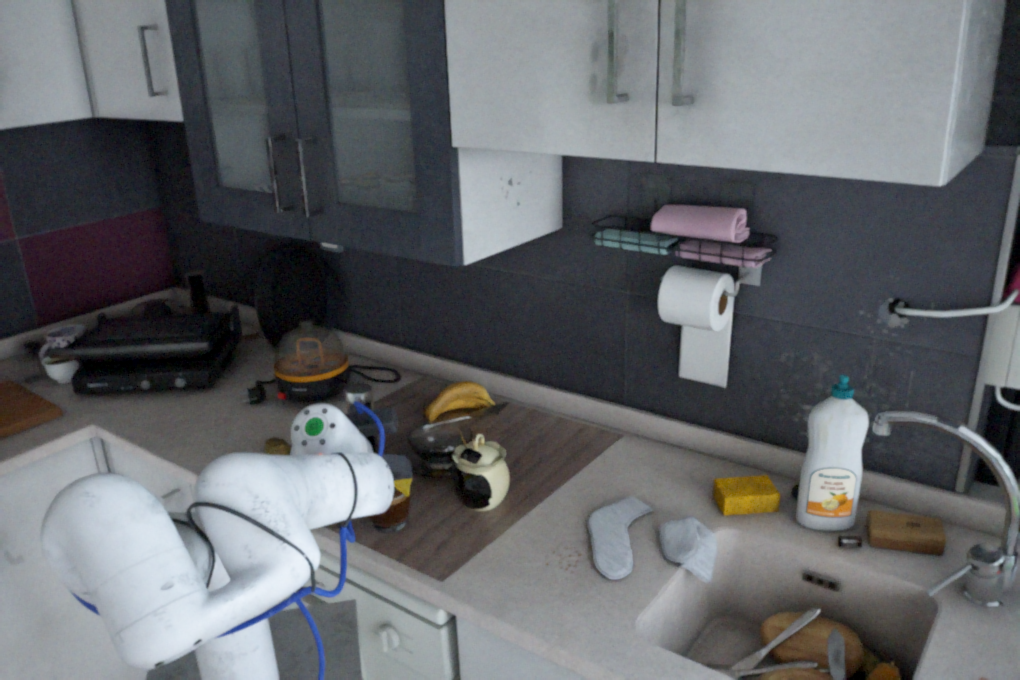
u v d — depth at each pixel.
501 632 1.146
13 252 2.130
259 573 0.724
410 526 1.365
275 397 1.863
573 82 1.135
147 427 1.741
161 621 0.655
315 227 1.558
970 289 1.207
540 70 1.160
